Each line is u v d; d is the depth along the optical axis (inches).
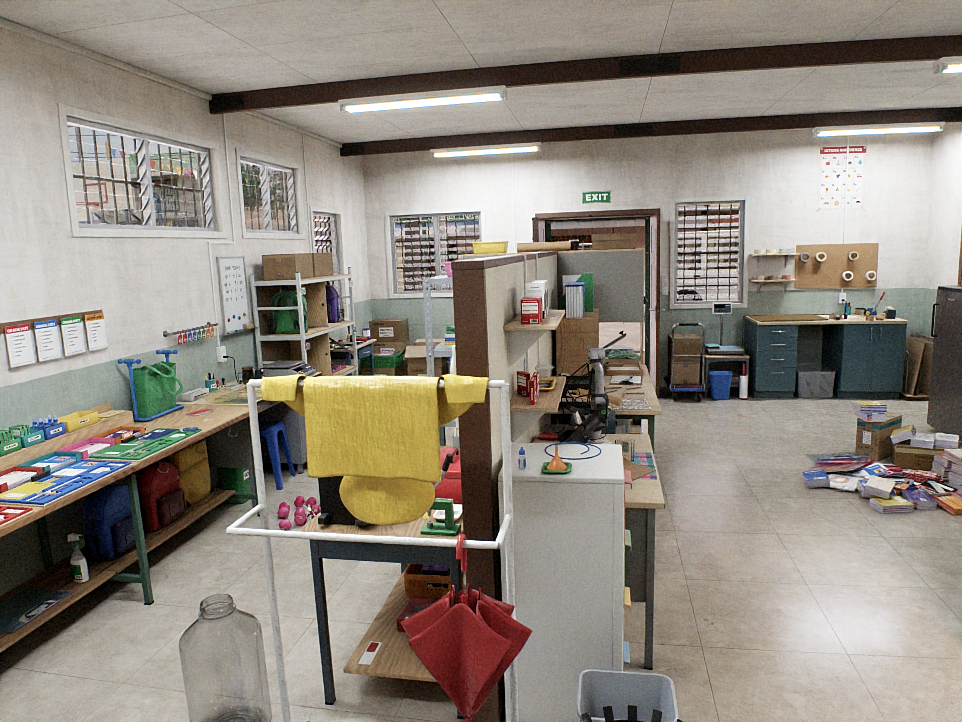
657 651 109.40
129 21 130.97
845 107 245.19
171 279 178.56
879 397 273.90
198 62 161.89
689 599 125.19
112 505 135.05
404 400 75.04
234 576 140.78
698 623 117.00
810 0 133.14
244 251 215.68
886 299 288.85
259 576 140.52
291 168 252.16
